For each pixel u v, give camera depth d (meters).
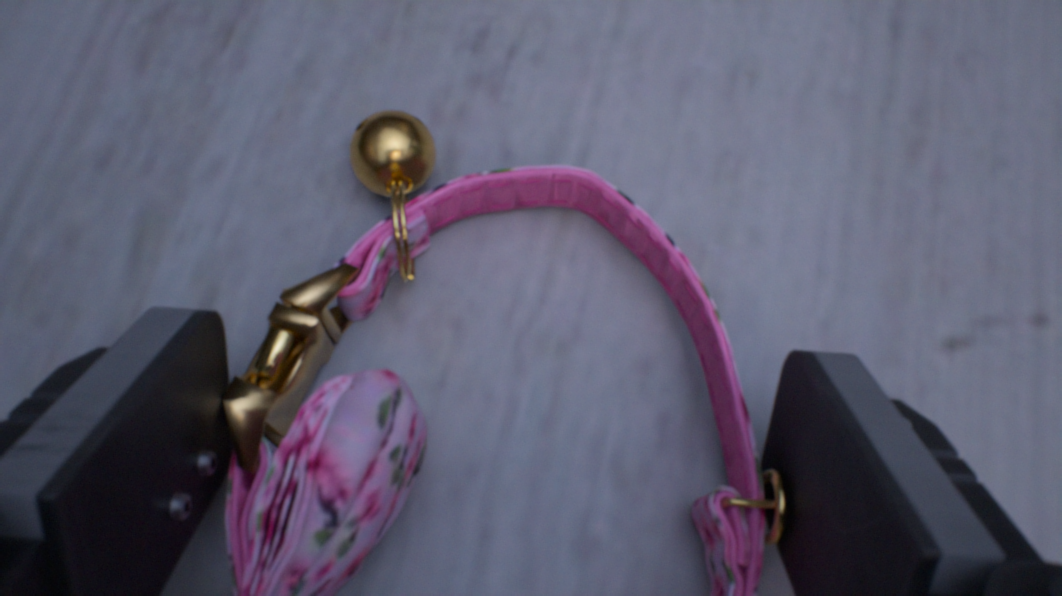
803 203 0.124
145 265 0.117
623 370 0.115
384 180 0.114
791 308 0.119
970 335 0.118
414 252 0.117
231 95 0.127
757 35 0.135
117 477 0.073
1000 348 0.118
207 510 0.106
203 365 0.092
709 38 0.134
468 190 0.113
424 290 0.117
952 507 0.070
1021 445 0.113
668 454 0.111
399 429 0.085
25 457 0.067
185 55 0.129
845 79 0.132
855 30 0.136
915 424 0.090
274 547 0.075
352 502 0.080
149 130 0.124
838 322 0.118
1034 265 0.122
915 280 0.121
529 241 0.121
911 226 0.124
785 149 0.127
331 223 0.120
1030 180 0.127
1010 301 0.120
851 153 0.128
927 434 0.088
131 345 0.085
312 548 0.077
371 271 0.107
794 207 0.124
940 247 0.123
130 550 0.076
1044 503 0.110
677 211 0.123
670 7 0.136
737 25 0.135
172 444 0.085
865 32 0.136
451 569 0.105
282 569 0.075
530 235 0.121
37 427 0.071
